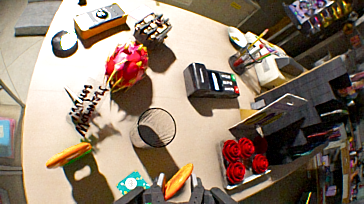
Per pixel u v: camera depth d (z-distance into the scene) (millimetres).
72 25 319
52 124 244
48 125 239
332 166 2685
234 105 498
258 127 496
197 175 359
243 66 541
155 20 368
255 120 414
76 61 304
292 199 1887
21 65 841
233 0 1140
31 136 213
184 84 429
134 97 349
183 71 429
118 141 302
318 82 353
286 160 430
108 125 302
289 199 1849
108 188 261
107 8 349
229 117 470
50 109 249
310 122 373
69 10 324
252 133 500
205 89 384
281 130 458
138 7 442
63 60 288
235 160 389
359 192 1028
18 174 515
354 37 894
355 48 931
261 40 654
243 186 413
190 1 1115
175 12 518
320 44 1270
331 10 824
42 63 260
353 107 2697
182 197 324
